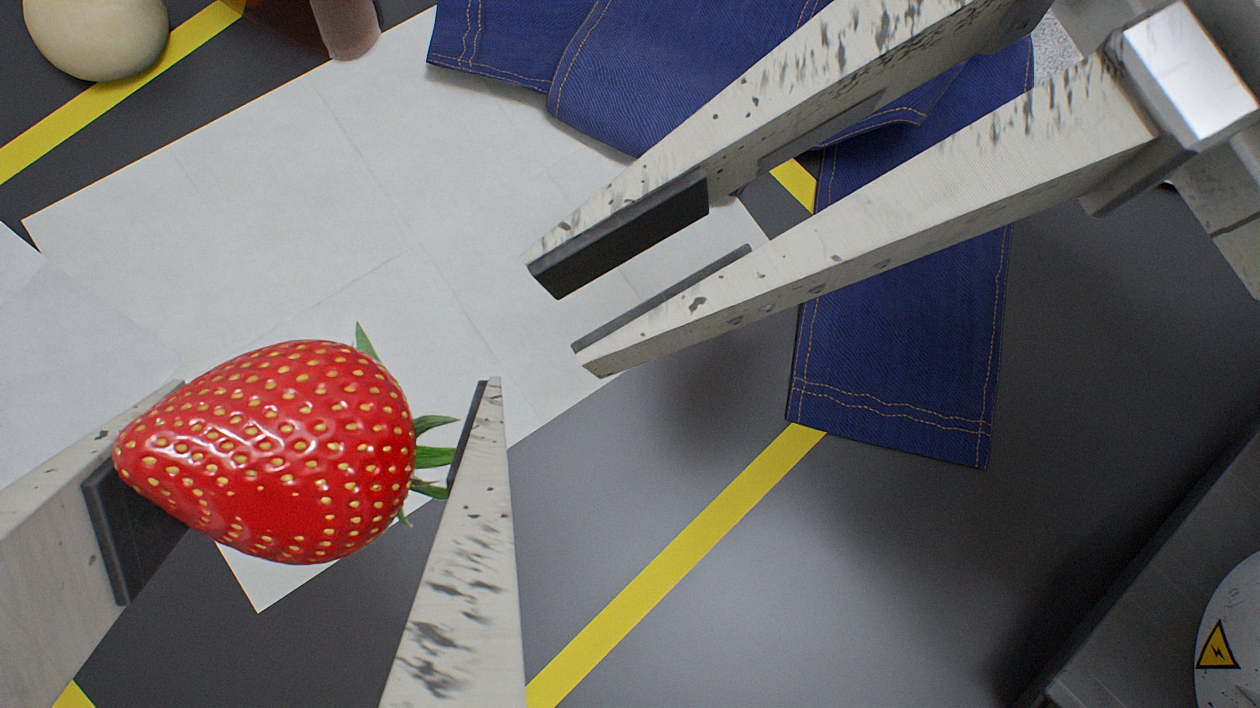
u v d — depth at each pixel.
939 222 0.130
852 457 0.417
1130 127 0.127
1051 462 0.426
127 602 0.127
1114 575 0.415
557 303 0.422
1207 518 0.377
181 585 0.378
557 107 0.428
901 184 0.131
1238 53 0.129
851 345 0.425
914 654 0.398
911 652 0.398
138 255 0.409
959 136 0.130
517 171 0.436
